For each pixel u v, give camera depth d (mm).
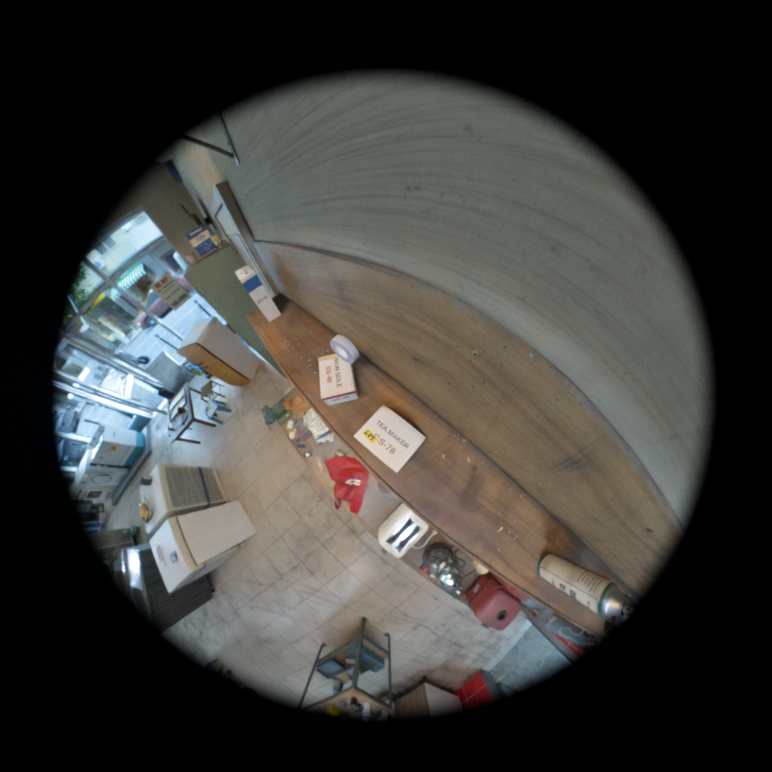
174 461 1557
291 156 92
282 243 292
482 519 258
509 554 215
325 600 1008
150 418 1819
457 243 108
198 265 598
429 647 700
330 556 1264
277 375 2252
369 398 379
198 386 2197
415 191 88
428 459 319
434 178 71
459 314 146
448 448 328
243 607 802
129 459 1214
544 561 182
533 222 58
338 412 365
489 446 278
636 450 69
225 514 1164
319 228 195
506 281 104
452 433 342
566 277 67
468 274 125
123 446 1084
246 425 1900
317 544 1318
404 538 664
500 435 229
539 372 118
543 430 151
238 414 1968
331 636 774
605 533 118
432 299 156
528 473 227
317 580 1120
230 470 1613
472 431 291
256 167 122
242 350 1966
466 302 150
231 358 1754
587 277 55
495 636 667
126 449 1142
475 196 68
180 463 1559
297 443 991
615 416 82
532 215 55
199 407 2006
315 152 82
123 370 1075
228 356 1697
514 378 146
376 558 1271
